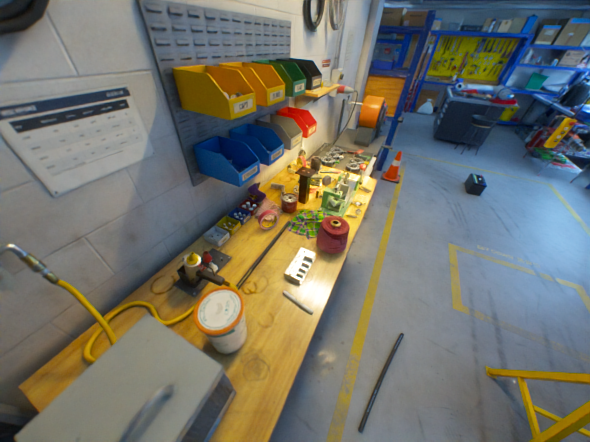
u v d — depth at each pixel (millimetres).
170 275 917
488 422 1277
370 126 2391
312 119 1431
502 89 3976
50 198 569
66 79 525
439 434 1229
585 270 2205
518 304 1878
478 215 2846
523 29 5048
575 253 2386
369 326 1676
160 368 462
